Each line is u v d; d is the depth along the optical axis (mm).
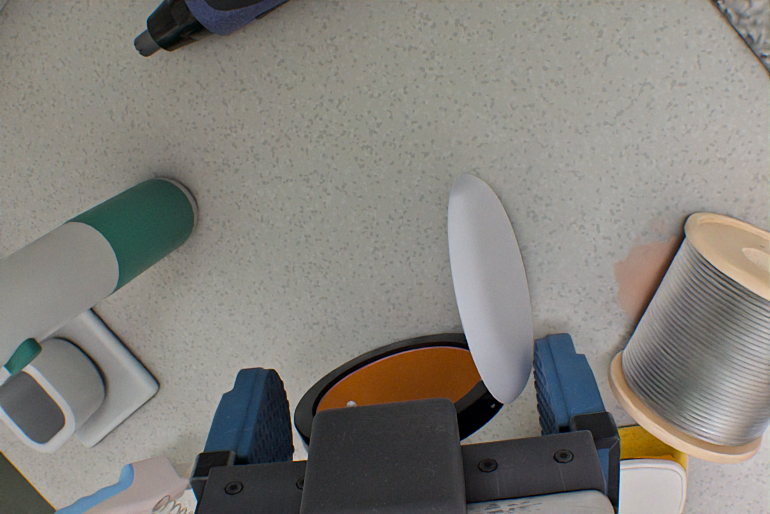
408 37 264
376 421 171
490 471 182
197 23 259
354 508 149
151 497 295
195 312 330
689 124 248
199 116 297
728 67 238
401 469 157
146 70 297
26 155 328
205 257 319
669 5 237
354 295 305
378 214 290
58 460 391
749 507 289
